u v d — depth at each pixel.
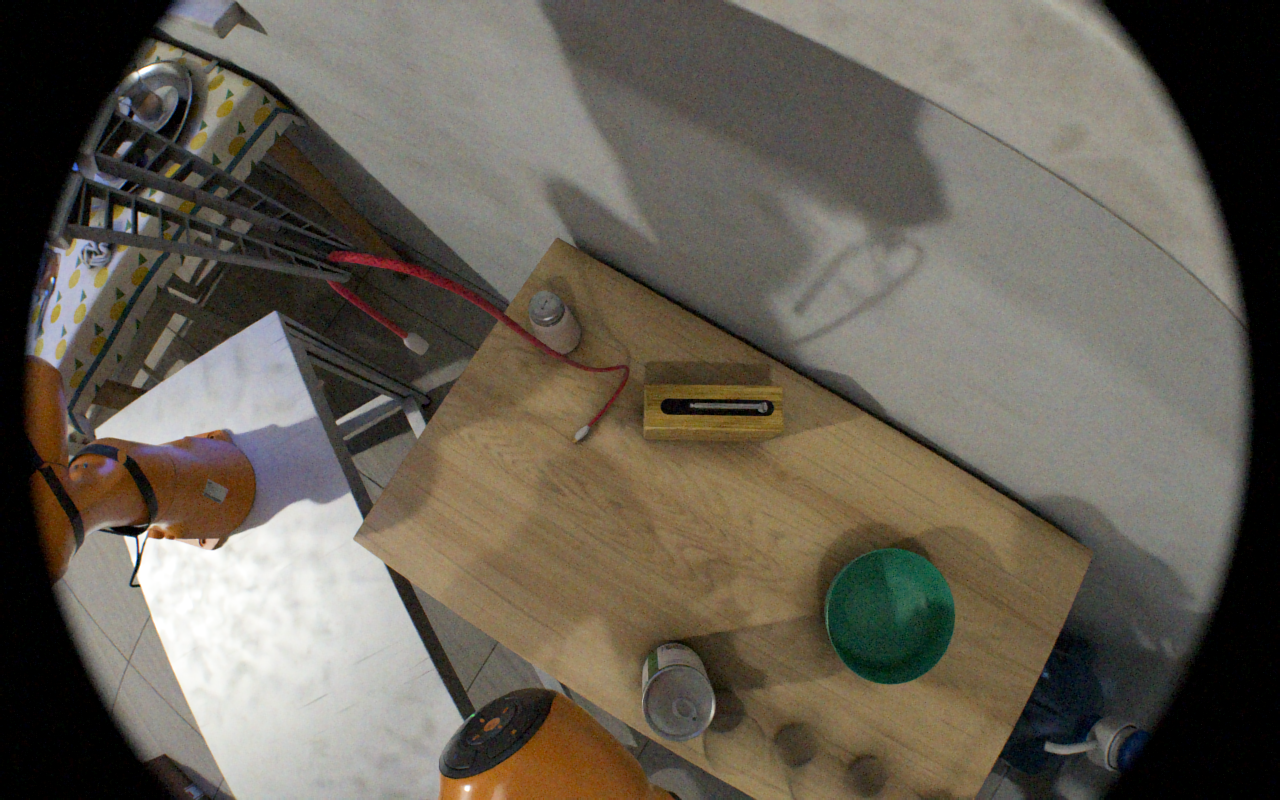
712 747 0.599
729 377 0.683
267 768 0.686
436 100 0.582
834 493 0.654
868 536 0.643
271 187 1.588
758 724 0.603
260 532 0.753
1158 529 0.513
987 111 0.061
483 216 0.871
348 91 0.687
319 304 1.507
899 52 0.061
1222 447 0.341
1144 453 0.421
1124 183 0.057
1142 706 0.916
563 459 0.665
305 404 0.789
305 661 0.717
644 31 0.336
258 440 0.779
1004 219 0.310
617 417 0.675
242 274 1.531
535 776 0.245
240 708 0.703
